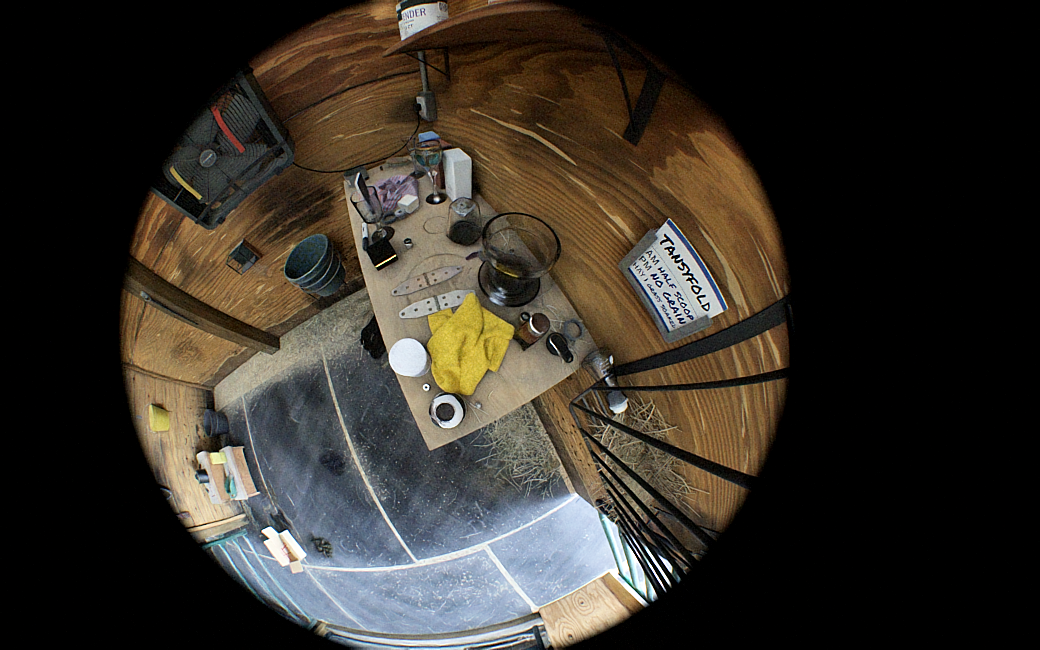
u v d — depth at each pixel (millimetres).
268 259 814
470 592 652
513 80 198
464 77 275
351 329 1395
